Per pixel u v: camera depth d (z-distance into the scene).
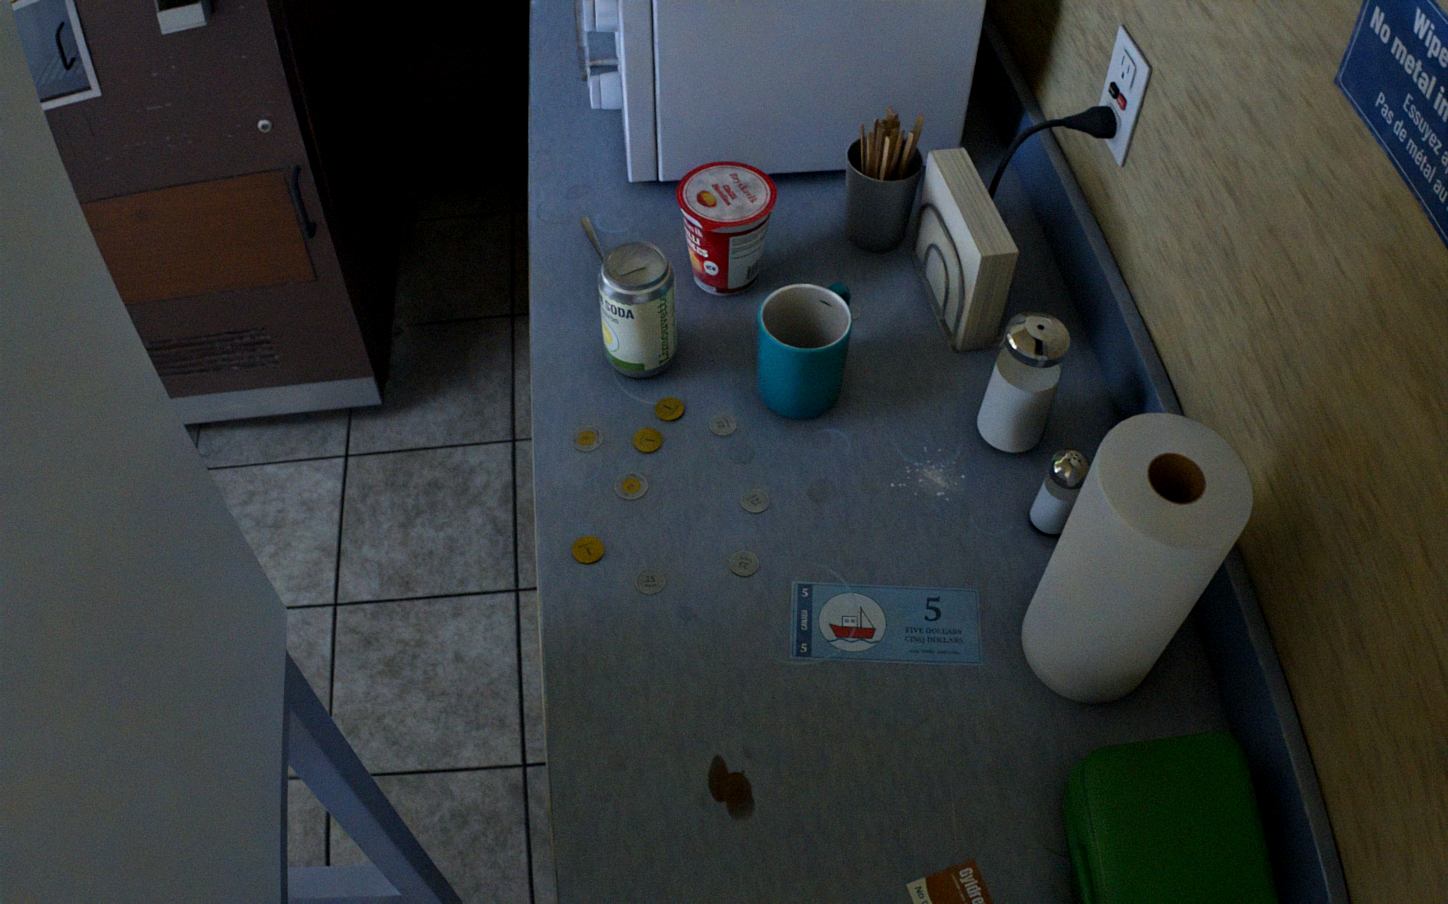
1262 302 0.808
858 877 0.800
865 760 0.855
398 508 2.084
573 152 1.269
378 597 1.972
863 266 1.166
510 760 1.801
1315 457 0.753
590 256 1.169
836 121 1.179
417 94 2.413
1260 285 0.808
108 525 0.595
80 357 0.574
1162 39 0.905
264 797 0.803
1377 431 0.672
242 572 0.833
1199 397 0.928
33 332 0.514
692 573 0.951
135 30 1.427
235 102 1.568
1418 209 0.596
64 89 1.494
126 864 0.539
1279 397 0.797
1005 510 0.992
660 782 0.843
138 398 0.658
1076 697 0.877
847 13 1.073
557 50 1.392
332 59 1.839
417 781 1.773
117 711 0.571
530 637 1.934
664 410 1.049
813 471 1.014
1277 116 0.746
